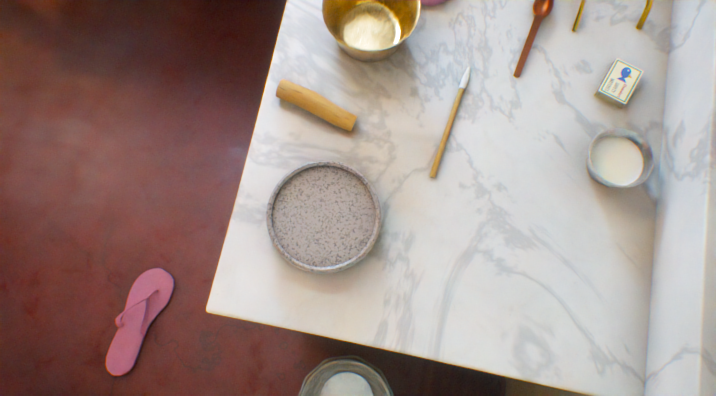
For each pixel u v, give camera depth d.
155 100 1.588
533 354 0.637
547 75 0.722
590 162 0.657
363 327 0.646
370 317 0.648
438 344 0.640
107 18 1.653
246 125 1.567
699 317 0.550
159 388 1.395
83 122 1.573
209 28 1.643
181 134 1.562
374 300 0.653
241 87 1.596
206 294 1.451
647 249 0.665
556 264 0.662
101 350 1.420
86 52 1.626
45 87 1.600
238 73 1.607
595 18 0.742
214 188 1.522
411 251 0.667
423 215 0.678
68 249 1.484
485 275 0.659
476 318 0.647
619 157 0.673
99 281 1.463
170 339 1.424
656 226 0.667
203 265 1.470
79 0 1.669
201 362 1.409
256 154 0.700
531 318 0.647
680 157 0.644
